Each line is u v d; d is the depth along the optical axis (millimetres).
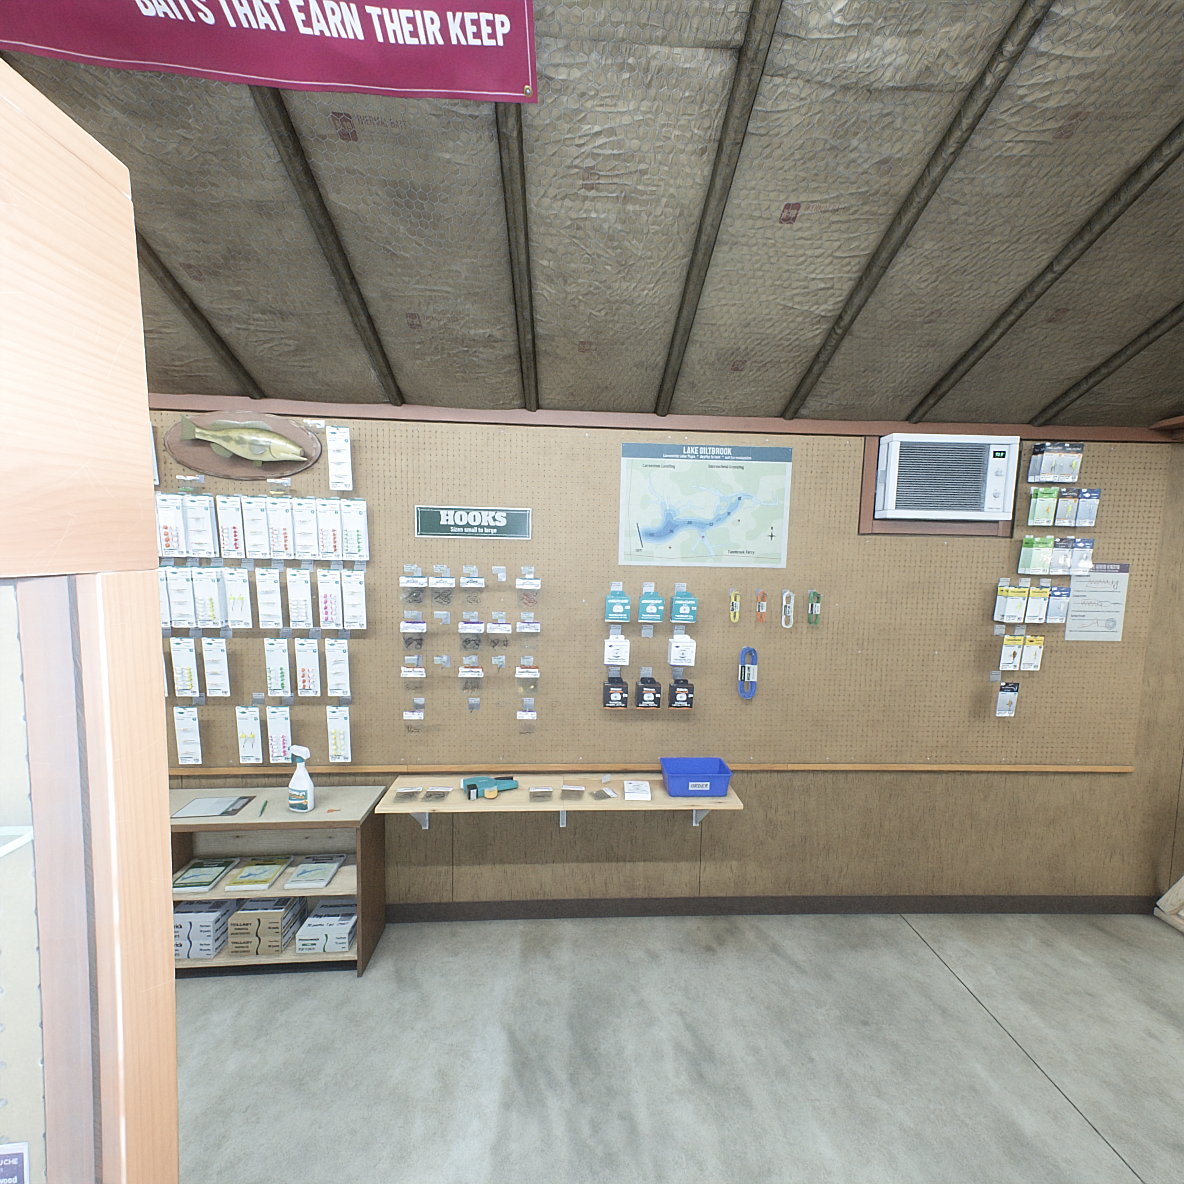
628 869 2557
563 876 2541
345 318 1874
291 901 2282
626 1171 1556
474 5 1116
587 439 2333
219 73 1211
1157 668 2619
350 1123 1669
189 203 1517
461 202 1513
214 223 1567
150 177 1452
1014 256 1685
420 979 2196
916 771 2597
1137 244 1667
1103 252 1689
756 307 1841
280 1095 1750
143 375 339
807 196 1515
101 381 309
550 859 2529
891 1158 1612
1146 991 2260
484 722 2423
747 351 2017
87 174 302
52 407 281
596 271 1708
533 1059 1871
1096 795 2663
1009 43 1214
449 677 2420
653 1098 1752
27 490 269
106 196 314
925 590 2489
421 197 1505
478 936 2434
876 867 2632
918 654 2517
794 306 1840
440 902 2513
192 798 2285
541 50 1222
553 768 2455
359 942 2189
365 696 2380
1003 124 1357
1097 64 1251
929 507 2386
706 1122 1687
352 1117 1686
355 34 1148
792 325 1910
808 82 1275
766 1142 1639
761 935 2480
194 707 2259
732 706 2486
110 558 316
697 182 1472
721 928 2517
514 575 2369
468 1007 2070
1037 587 2431
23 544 267
